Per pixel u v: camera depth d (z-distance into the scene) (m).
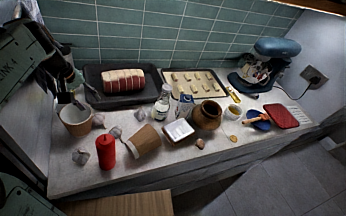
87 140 0.650
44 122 0.577
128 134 0.710
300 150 2.196
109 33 0.790
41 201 0.179
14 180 0.160
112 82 0.765
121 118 0.753
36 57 0.244
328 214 1.707
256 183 1.732
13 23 0.238
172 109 0.862
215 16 0.910
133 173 0.613
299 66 1.161
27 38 0.239
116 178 0.589
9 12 0.421
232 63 1.257
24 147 0.410
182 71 1.093
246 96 1.095
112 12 0.727
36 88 0.541
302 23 1.116
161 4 0.769
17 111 0.397
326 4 0.726
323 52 1.033
